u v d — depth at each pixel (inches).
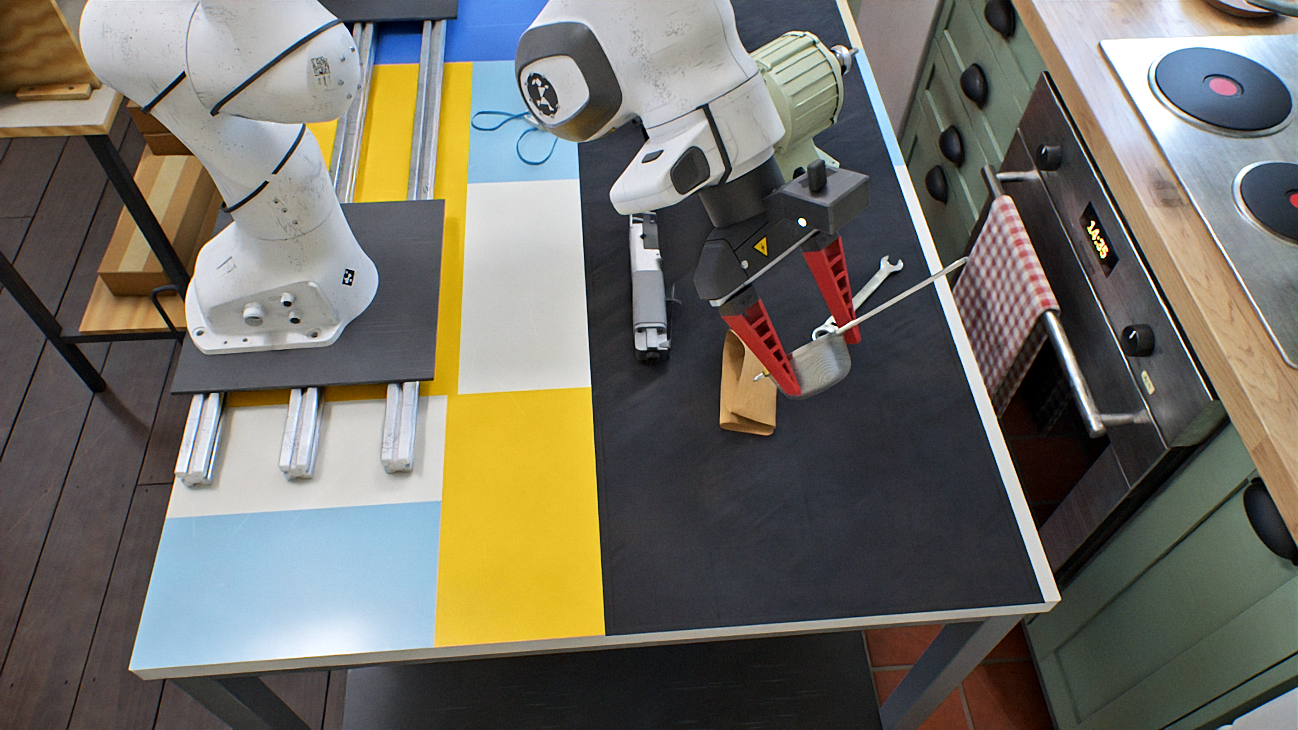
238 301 40.86
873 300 46.78
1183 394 42.73
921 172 79.92
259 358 42.11
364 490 39.90
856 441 41.86
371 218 47.43
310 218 38.85
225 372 41.62
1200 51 51.74
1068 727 58.34
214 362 41.93
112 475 75.48
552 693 57.01
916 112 79.55
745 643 59.12
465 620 36.63
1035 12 54.93
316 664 36.44
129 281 74.09
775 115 24.95
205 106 33.57
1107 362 48.92
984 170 57.43
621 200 24.74
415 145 51.10
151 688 65.62
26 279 87.44
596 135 26.84
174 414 79.02
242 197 37.00
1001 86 63.30
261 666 36.10
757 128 24.32
